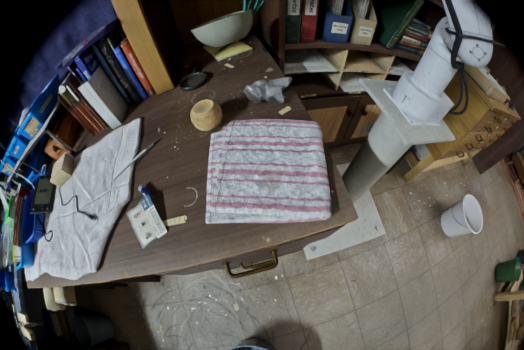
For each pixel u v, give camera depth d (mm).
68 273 247
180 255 283
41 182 280
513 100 451
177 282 944
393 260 975
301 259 993
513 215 1032
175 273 337
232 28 269
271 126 346
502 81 469
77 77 211
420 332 801
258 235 294
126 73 322
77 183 329
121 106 386
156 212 296
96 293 875
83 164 349
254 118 373
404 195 1111
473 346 653
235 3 435
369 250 1000
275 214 290
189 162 340
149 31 235
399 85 312
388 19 407
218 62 468
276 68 444
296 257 996
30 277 217
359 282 942
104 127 389
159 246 287
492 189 1141
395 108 344
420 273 937
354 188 721
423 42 458
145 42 257
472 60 104
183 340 827
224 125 368
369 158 541
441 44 160
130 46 250
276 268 978
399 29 401
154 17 242
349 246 999
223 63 463
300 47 479
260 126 346
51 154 319
